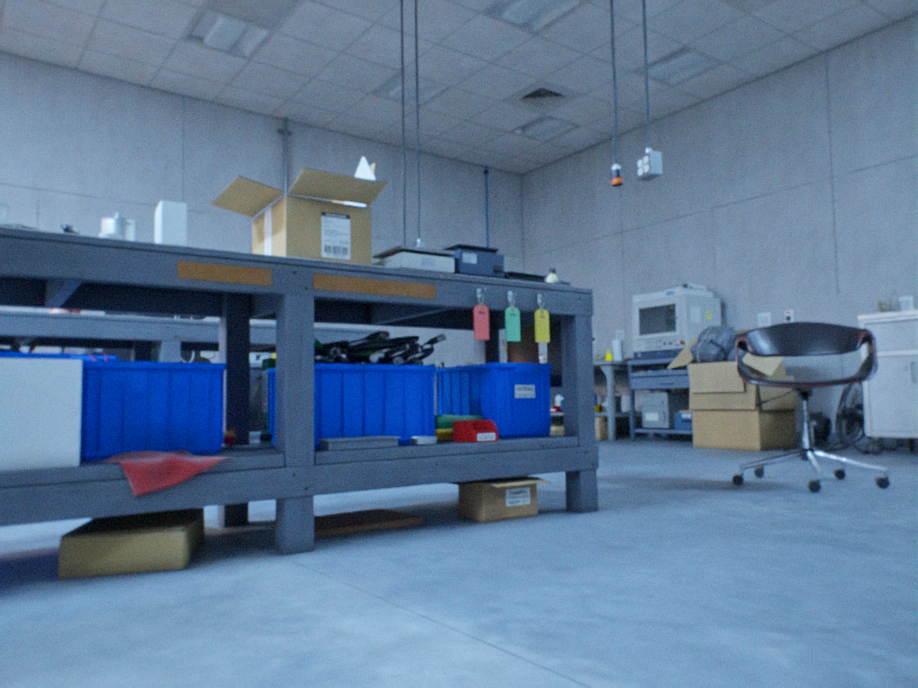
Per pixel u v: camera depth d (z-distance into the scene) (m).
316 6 5.661
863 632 1.338
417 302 2.387
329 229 2.358
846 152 6.389
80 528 1.968
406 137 8.455
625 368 7.576
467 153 9.033
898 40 6.087
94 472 1.815
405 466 2.314
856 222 6.298
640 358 7.284
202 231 7.258
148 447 2.055
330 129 8.176
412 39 6.187
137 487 1.850
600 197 8.723
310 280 2.177
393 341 2.474
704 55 6.581
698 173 7.609
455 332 9.056
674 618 1.428
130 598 1.655
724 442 5.943
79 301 2.412
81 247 1.833
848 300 6.329
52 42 6.193
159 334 3.582
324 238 2.346
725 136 7.365
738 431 5.844
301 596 1.634
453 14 5.804
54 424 1.802
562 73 6.878
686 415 6.956
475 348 3.350
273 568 1.917
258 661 1.231
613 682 1.113
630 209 8.338
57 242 1.804
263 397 2.663
